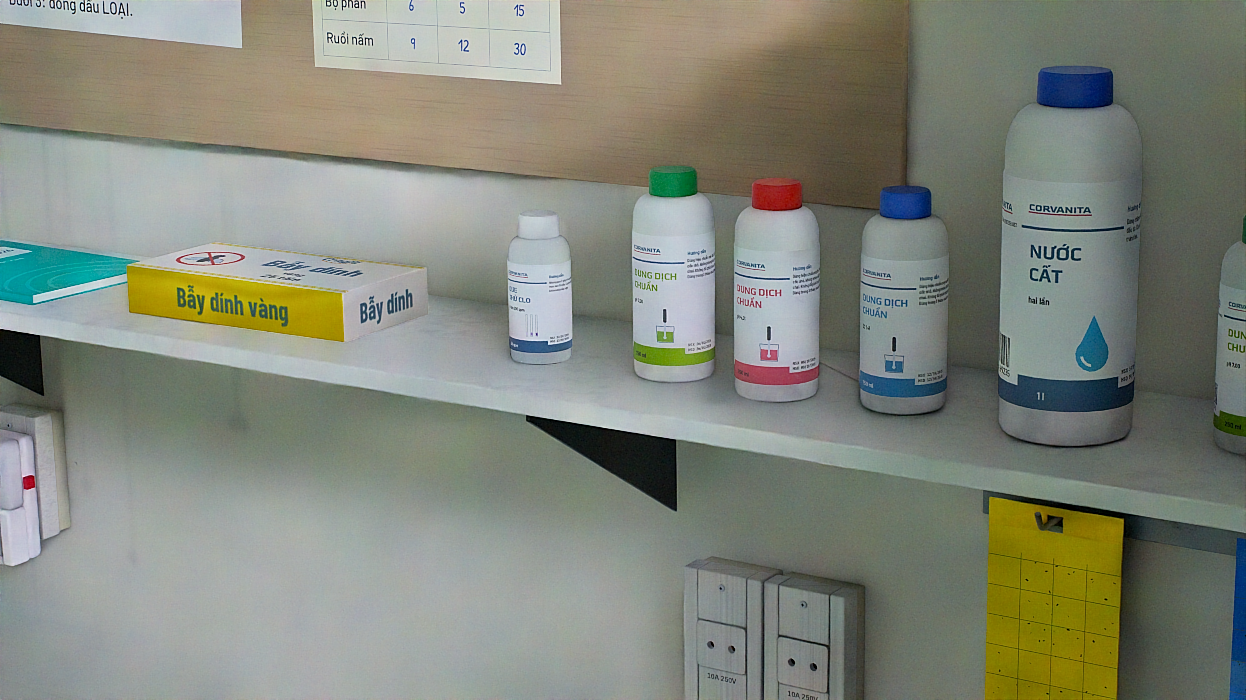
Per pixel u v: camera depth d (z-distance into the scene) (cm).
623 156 185.8
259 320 187.9
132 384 223.3
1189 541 166.1
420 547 207.7
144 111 213.0
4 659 241.4
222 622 223.1
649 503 193.3
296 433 213.1
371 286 186.0
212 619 223.7
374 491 209.4
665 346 169.8
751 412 162.6
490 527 202.9
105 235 221.3
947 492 178.0
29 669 239.6
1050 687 170.9
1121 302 151.6
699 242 168.6
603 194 189.6
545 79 188.3
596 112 186.4
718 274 185.2
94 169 220.3
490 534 203.1
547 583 200.7
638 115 184.3
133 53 212.3
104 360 224.7
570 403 166.3
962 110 171.1
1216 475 146.9
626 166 185.9
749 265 163.2
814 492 184.4
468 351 180.7
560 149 189.0
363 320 185.6
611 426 164.7
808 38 174.8
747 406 164.2
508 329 187.6
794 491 185.4
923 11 171.2
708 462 189.3
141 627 229.3
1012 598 171.1
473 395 170.9
